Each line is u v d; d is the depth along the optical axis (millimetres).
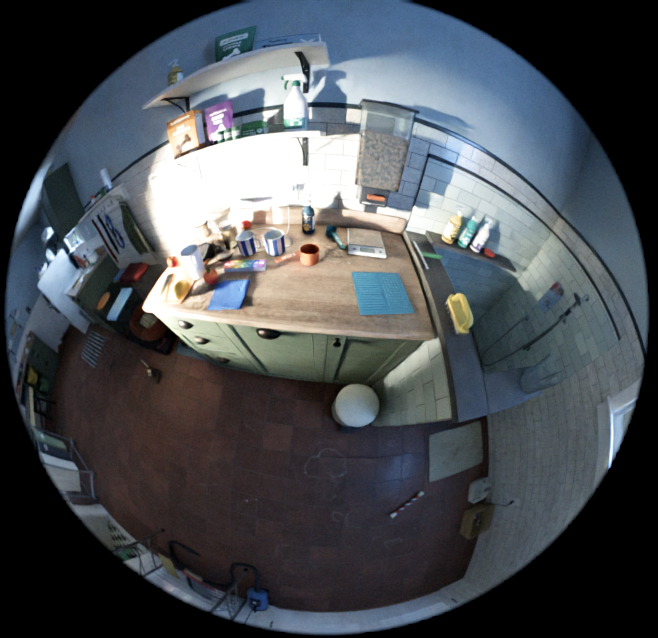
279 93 350
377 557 441
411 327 560
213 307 565
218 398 1175
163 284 618
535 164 285
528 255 757
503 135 279
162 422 954
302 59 187
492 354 1214
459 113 303
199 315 549
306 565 401
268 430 1086
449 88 214
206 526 497
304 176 698
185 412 1057
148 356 1271
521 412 718
